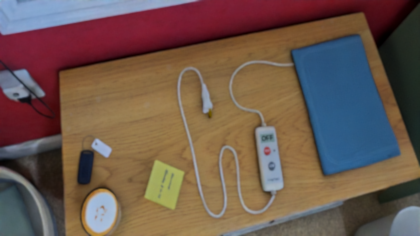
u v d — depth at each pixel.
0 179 1.098
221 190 0.721
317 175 0.749
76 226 0.674
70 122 0.740
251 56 0.830
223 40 0.838
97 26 0.709
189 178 0.723
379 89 0.831
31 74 0.793
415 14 0.936
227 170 0.735
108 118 0.750
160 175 0.717
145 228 0.684
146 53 0.843
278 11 0.834
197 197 0.712
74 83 0.770
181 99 0.779
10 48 0.697
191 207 0.704
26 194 1.118
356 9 0.922
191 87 0.790
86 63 0.813
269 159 0.725
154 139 0.744
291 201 0.726
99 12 0.652
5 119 0.941
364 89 0.814
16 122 0.972
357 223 1.187
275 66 0.827
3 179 1.099
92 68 0.785
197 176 0.721
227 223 0.700
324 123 0.776
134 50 0.818
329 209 1.194
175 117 0.764
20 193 1.117
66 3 0.615
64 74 0.774
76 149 0.722
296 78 0.821
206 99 0.756
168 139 0.746
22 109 0.919
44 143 1.120
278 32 0.859
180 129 0.756
